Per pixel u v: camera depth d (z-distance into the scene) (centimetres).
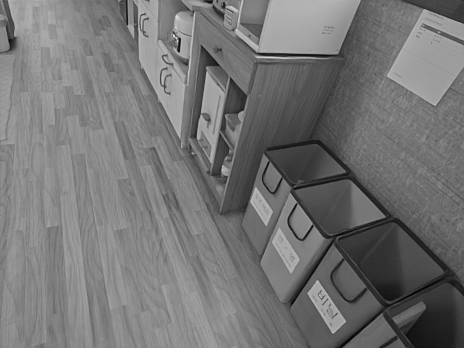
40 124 185.0
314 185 114.7
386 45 106.3
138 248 134.5
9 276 115.1
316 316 108.7
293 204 108.3
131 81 247.3
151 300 118.5
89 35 301.2
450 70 89.3
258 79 109.7
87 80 235.0
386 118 110.5
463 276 94.8
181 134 186.1
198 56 152.6
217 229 150.8
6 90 204.1
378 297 82.3
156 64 212.3
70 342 102.8
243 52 110.4
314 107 133.1
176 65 174.3
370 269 121.5
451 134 91.8
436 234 100.4
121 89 234.7
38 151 167.5
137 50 296.2
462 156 90.0
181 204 158.5
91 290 117.0
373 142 117.0
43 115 192.1
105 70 252.9
